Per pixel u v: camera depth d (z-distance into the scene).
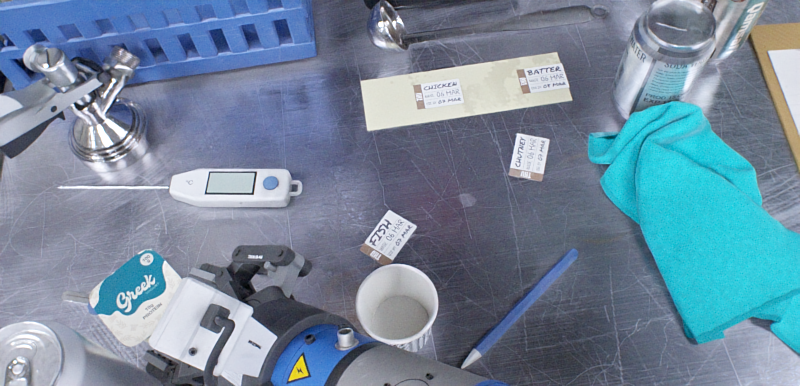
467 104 0.648
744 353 0.521
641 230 0.575
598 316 0.542
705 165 0.599
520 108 0.643
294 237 0.592
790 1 0.686
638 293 0.549
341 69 0.679
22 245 0.605
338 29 0.705
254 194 0.595
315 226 0.596
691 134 0.594
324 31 0.705
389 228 0.590
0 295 0.583
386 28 0.643
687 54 0.529
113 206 0.619
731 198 0.559
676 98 0.577
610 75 0.655
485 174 0.611
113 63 0.604
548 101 0.644
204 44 0.640
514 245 0.576
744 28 0.602
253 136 0.647
